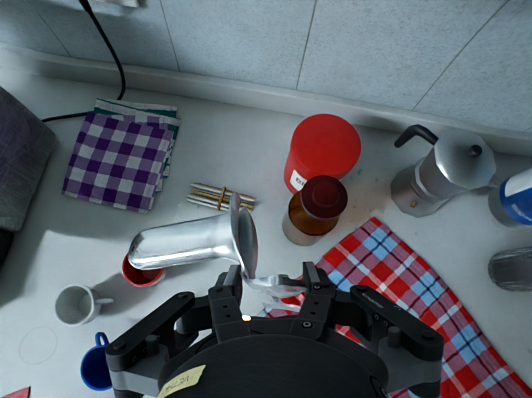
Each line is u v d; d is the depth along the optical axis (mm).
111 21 449
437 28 375
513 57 401
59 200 513
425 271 497
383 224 517
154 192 516
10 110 425
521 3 349
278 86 533
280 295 200
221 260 494
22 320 457
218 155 547
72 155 517
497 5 349
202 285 482
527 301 492
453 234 520
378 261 499
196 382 73
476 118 515
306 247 505
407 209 513
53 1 437
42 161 505
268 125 567
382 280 491
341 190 373
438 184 422
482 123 524
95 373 417
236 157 547
